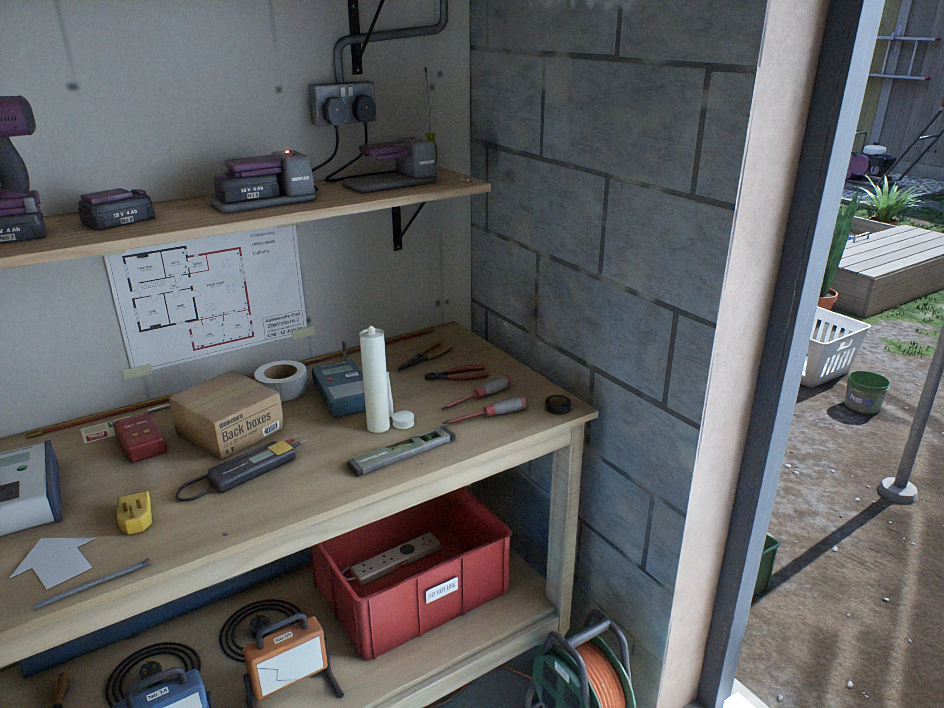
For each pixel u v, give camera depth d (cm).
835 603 223.1
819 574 234.4
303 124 164.2
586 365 172.0
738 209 126.2
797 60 120.2
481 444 149.9
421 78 175.8
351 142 172.1
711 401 144.0
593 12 142.3
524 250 181.6
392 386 172.9
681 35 126.0
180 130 150.7
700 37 123.0
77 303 152.2
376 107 172.2
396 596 169.6
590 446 178.4
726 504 162.9
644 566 172.1
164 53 143.9
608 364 164.9
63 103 137.8
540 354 186.9
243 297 171.3
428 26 170.3
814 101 124.9
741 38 116.6
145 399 167.8
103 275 152.9
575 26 147.4
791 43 117.8
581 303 167.6
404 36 167.6
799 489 275.3
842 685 196.3
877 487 276.2
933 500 268.8
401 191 159.9
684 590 167.0
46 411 156.8
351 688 166.1
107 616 116.3
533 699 192.9
